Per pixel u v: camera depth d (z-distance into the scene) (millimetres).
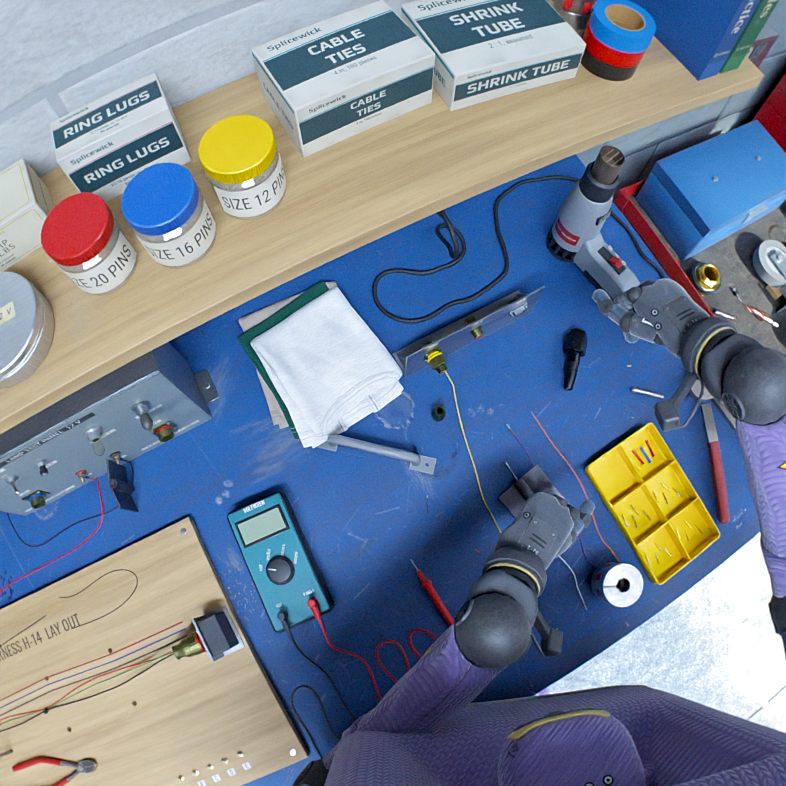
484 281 884
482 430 811
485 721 528
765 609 1556
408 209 459
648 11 524
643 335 571
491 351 848
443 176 470
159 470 790
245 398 824
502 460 797
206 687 680
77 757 638
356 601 737
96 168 425
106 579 722
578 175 951
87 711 661
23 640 688
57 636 693
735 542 755
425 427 812
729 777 290
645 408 821
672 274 1062
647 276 890
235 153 401
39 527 759
